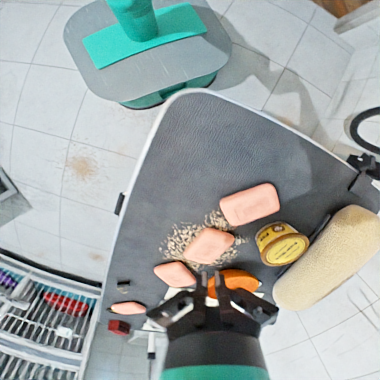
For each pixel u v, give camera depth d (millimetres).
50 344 865
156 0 301
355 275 414
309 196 311
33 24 413
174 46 397
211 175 274
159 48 396
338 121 694
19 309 829
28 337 817
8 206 902
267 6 488
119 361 999
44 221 984
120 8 197
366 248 236
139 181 269
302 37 579
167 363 77
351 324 327
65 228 1022
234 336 92
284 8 489
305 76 694
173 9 319
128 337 1285
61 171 840
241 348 81
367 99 535
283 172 282
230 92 732
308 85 719
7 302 705
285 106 776
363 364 213
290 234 278
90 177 876
